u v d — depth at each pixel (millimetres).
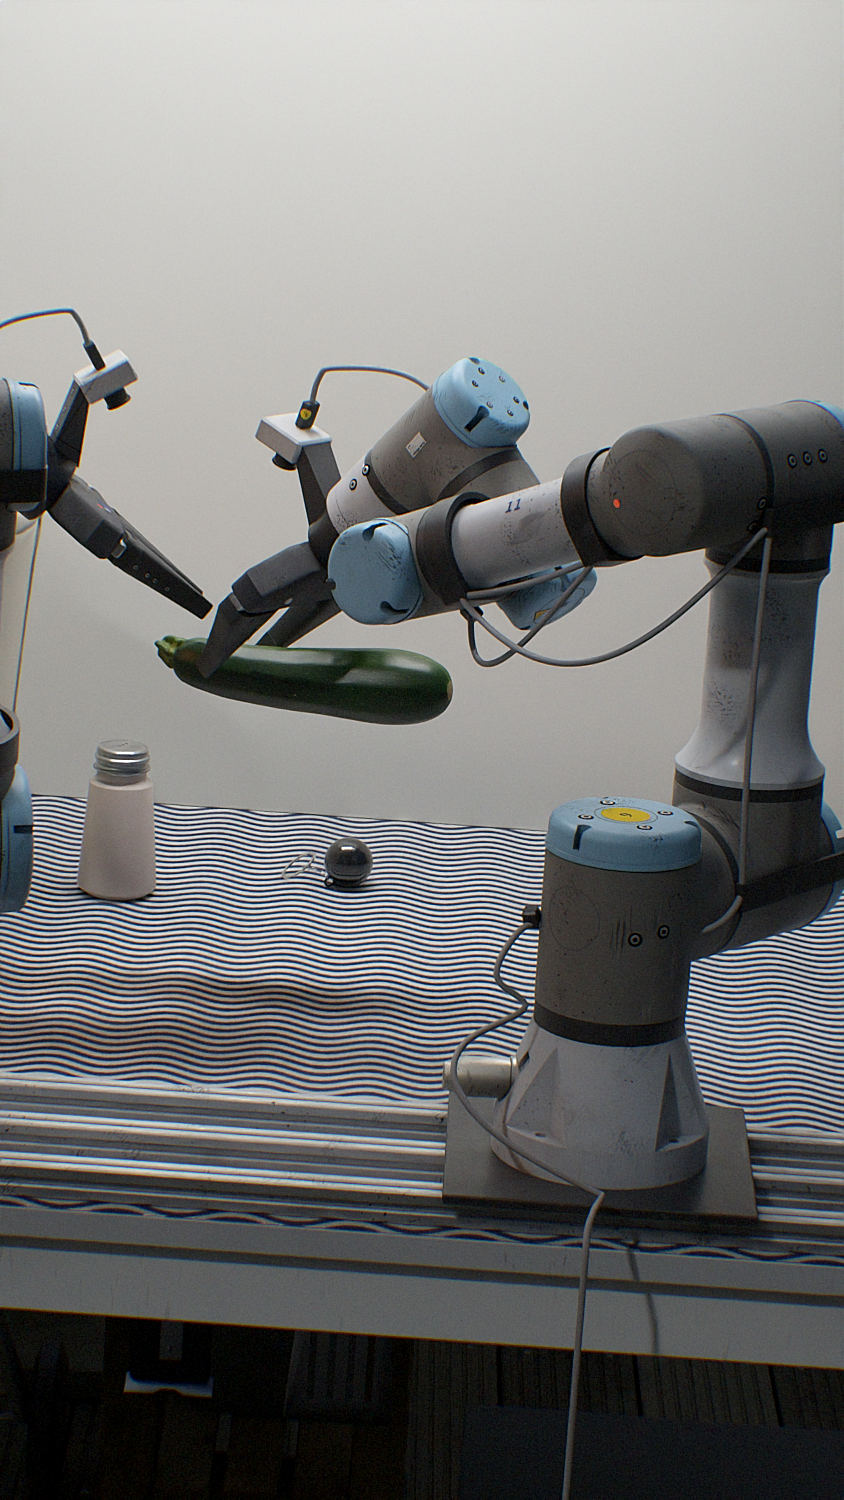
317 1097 2475
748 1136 2459
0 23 2990
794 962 2862
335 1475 3486
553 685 3108
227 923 2864
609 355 3040
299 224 3022
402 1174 2401
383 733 3123
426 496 2557
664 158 3000
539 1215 2338
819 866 2429
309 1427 3576
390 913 2911
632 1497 2822
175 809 3132
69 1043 2601
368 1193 2334
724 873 2367
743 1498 2832
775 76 2982
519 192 3010
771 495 2327
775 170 3000
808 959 2871
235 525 3084
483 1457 2868
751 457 2313
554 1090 2355
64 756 3136
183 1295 2352
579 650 3101
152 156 3012
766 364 3038
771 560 2364
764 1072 2634
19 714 3128
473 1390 4211
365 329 3041
